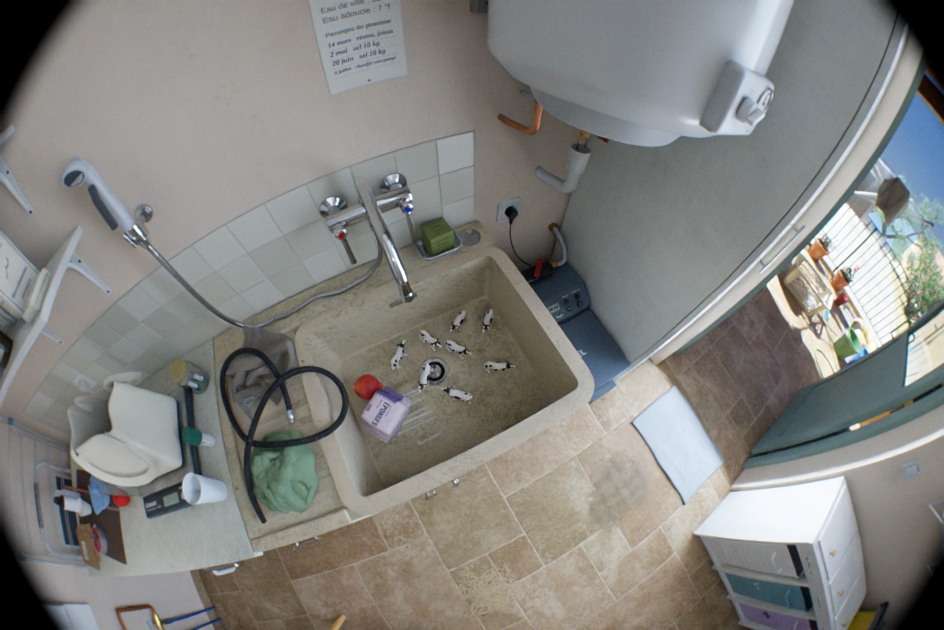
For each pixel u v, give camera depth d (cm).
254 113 35.1
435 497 127.8
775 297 192.5
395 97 47.1
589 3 17.8
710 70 18.8
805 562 43.8
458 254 81.7
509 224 98.2
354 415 77.9
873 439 45.4
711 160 47.3
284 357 65.8
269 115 37.1
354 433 70.4
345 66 37.2
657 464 134.2
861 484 42.4
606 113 29.8
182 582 70.8
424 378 79.4
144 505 38.4
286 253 62.8
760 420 141.7
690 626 83.6
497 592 105.1
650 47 19.1
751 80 17.4
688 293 69.6
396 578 106.8
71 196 16.9
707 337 171.7
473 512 124.8
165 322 52.5
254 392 58.5
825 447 72.6
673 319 78.3
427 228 75.4
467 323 93.6
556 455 138.5
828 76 14.7
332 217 56.2
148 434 38.2
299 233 60.8
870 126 21.2
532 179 84.9
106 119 15.3
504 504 126.9
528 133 55.0
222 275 55.7
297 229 59.7
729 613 81.8
